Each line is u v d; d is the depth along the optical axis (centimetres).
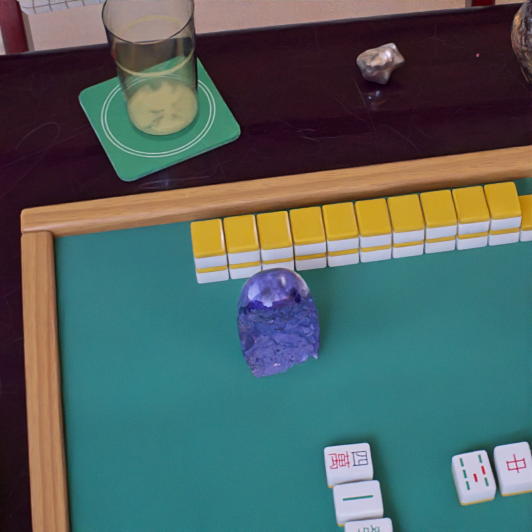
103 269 93.3
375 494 81.9
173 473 84.6
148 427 86.4
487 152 97.5
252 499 83.6
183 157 99.8
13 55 106.3
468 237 92.9
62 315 91.2
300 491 83.8
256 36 106.9
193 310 91.4
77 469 84.7
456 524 82.5
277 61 105.4
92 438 86.0
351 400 87.5
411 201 92.4
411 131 101.4
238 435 86.1
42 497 82.5
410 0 189.9
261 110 102.7
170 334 90.4
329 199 96.2
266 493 83.8
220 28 187.1
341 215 91.8
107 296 92.1
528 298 91.7
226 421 86.7
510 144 100.6
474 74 104.5
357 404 87.3
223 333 90.4
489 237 93.5
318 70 104.9
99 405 87.3
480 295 91.9
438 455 85.2
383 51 102.5
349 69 104.9
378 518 82.1
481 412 86.8
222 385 88.2
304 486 84.0
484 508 83.0
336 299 91.8
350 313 91.2
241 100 103.2
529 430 86.1
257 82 104.2
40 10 128.9
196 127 101.3
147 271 93.2
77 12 189.2
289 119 102.1
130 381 88.4
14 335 91.7
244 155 100.2
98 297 92.0
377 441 85.8
